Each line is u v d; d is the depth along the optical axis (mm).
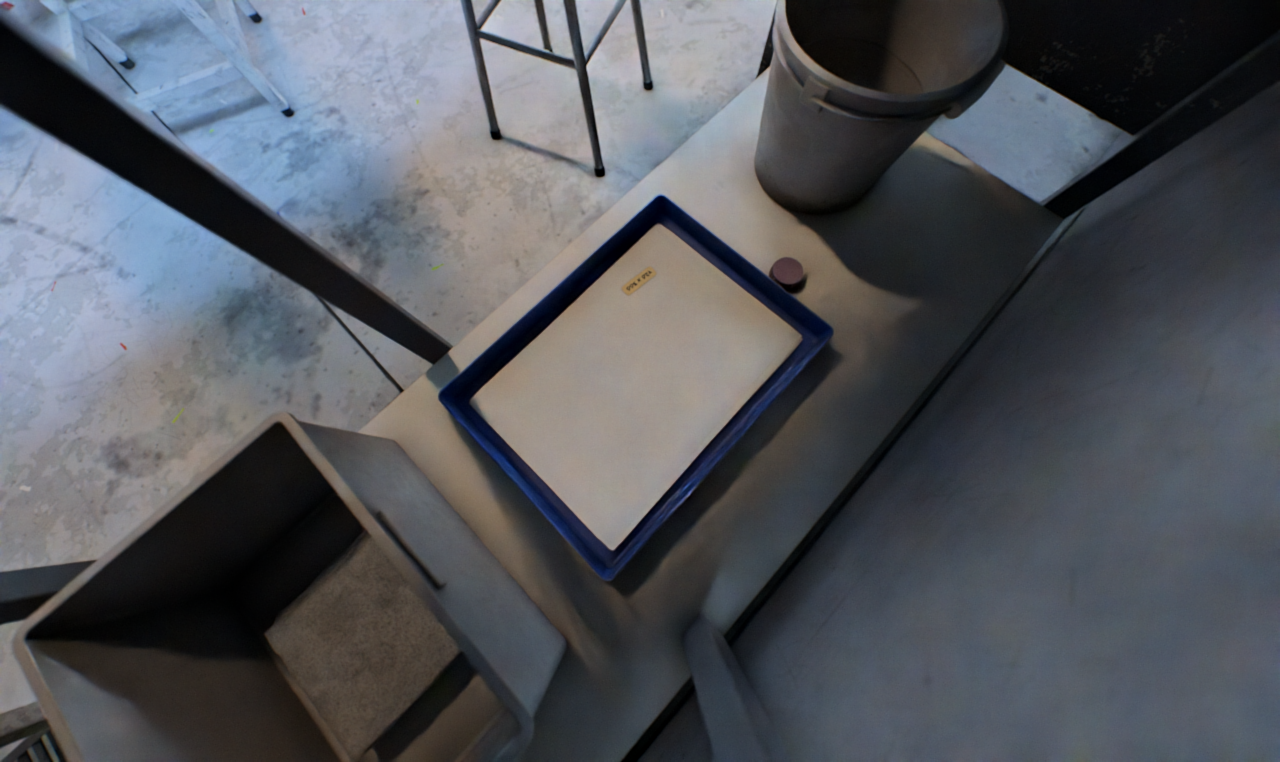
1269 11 444
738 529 570
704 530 571
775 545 563
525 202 934
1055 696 232
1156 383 339
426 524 483
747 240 690
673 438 592
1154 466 287
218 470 411
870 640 382
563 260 689
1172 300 398
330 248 916
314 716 518
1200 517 241
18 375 854
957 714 268
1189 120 517
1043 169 921
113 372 850
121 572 409
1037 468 375
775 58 539
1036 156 931
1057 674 240
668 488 574
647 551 566
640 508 566
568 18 670
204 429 813
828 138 537
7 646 719
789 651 474
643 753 572
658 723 589
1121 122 580
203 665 469
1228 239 399
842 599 467
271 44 1086
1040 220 685
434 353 663
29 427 824
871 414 607
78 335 875
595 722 515
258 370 843
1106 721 207
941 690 290
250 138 1004
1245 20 458
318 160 981
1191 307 371
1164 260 457
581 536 568
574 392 614
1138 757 189
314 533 579
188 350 859
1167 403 317
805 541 652
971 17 520
